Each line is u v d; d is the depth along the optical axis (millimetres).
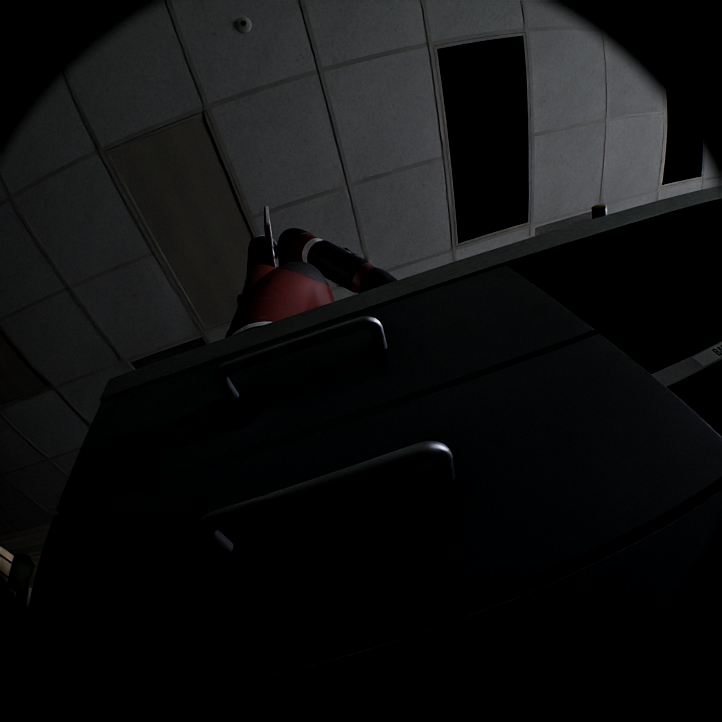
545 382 264
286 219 2121
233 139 1812
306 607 186
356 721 140
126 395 391
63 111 1520
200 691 161
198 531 202
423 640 162
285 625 181
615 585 155
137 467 299
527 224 2469
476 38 1730
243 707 152
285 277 635
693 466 185
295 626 180
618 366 256
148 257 2066
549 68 1877
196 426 322
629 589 152
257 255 833
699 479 178
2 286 1926
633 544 167
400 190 2160
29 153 1579
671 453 196
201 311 2347
